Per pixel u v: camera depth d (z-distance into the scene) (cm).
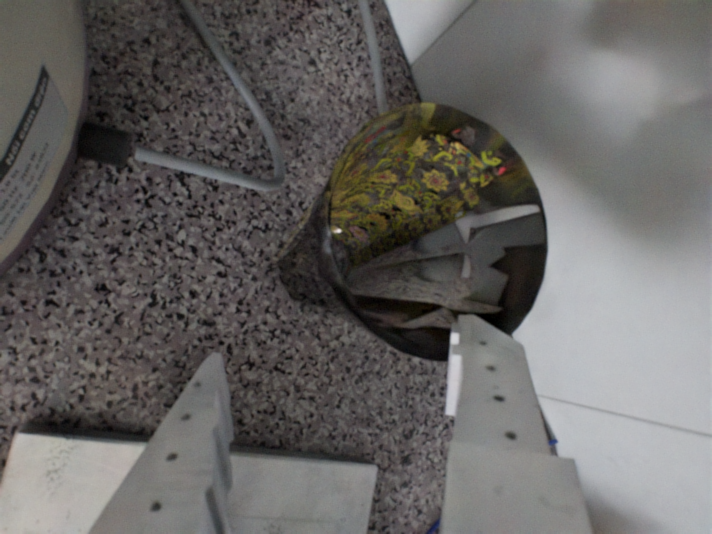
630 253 21.7
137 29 24.4
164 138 24.4
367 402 27.3
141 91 24.2
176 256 24.1
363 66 29.4
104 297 22.7
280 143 26.8
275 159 25.5
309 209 19.4
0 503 19.0
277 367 25.5
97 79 23.4
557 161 23.4
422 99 31.1
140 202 23.7
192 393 9.3
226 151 25.6
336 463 24.7
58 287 21.9
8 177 13.2
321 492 24.2
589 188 22.4
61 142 16.5
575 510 5.5
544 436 7.7
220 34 26.1
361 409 27.2
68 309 22.0
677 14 16.3
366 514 25.0
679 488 24.3
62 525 19.7
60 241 22.2
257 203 26.0
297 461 23.9
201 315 24.3
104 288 22.7
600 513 31.0
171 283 23.9
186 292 24.1
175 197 24.4
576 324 26.5
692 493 23.6
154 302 23.5
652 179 19.5
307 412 25.9
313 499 24.0
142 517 6.7
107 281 22.8
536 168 24.8
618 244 22.1
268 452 24.0
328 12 28.8
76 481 20.1
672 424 23.2
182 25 25.3
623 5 17.8
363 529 24.9
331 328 26.9
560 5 20.1
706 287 19.1
